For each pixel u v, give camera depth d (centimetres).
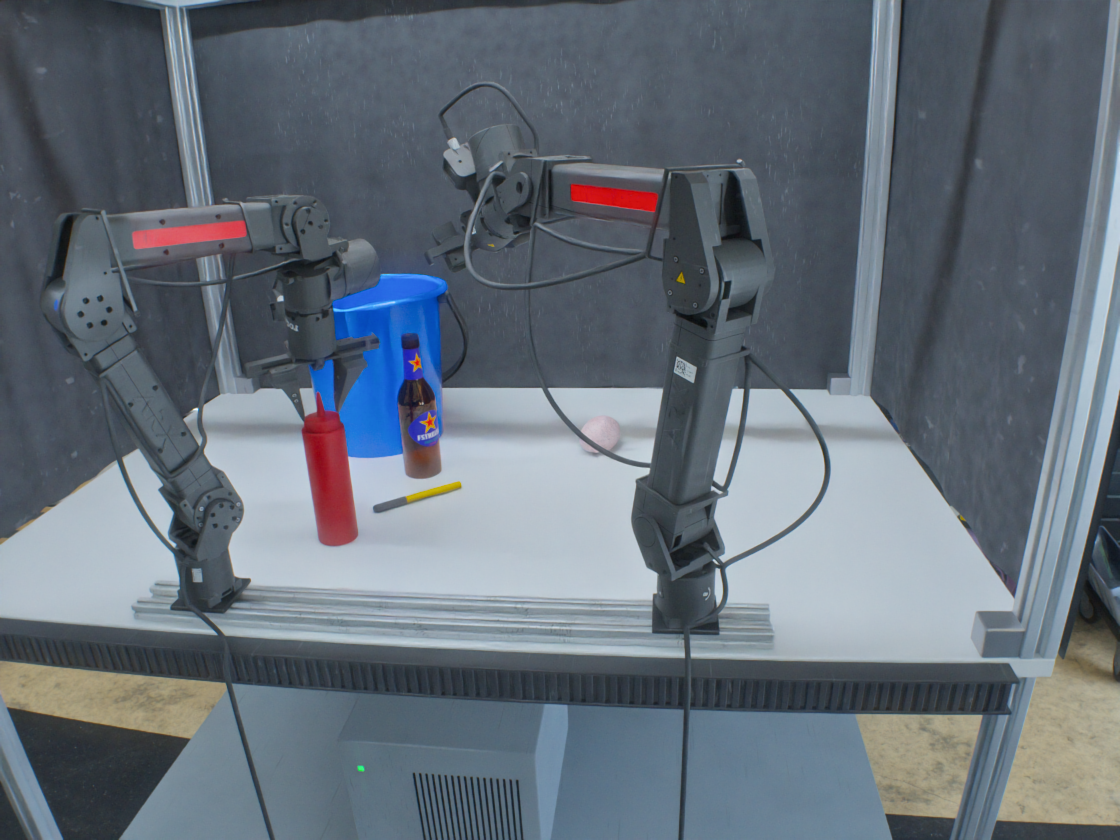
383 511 116.8
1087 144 74.2
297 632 89.0
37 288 117.5
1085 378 68.3
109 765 180.0
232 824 137.0
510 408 156.7
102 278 71.9
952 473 111.9
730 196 71.1
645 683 82.1
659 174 69.9
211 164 158.3
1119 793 161.7
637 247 155.4
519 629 85.9
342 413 133.0
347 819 138.4
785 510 113.0
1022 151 88.5
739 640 83.9
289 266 92.0
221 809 140.2
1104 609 203.3
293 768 150.1
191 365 161.7
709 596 83.1
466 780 119.6
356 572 100.9
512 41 143.9
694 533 82.0
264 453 139.2
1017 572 92.5
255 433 148.7
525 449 137.0
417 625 87.1
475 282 161.2
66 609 93.7
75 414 126.9
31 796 109.4
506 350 166.1
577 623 86.2
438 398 140.6
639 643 84.9
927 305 124.3
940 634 84.5
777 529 107.9
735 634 83.3
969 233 105.5
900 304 140.5
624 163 150.2
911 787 169.0
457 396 164.6
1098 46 70.5
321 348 95.3
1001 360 95.8
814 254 152.5
